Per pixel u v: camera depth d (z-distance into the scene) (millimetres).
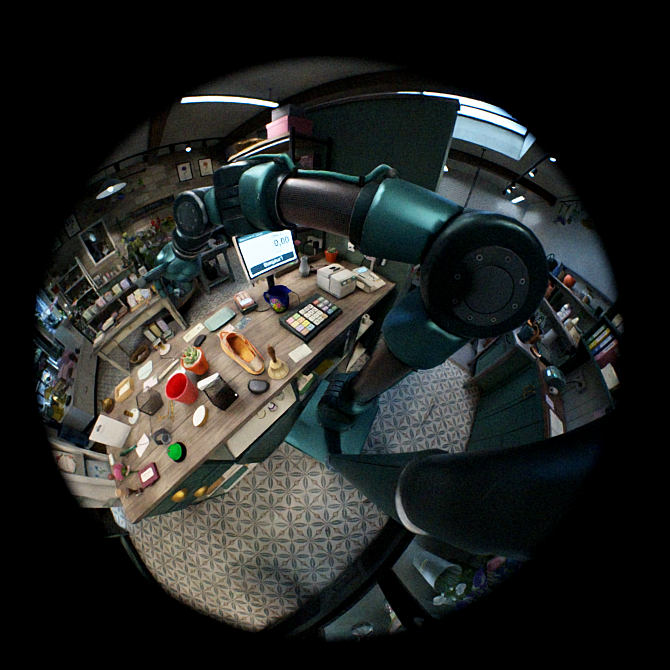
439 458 60
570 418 390
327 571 574
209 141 1440
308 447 547
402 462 79
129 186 1015
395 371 228
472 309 99
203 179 2227
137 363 1217
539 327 1038
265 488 970
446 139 303
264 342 684
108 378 1228
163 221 2068
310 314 755
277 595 385
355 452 543
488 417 1097
